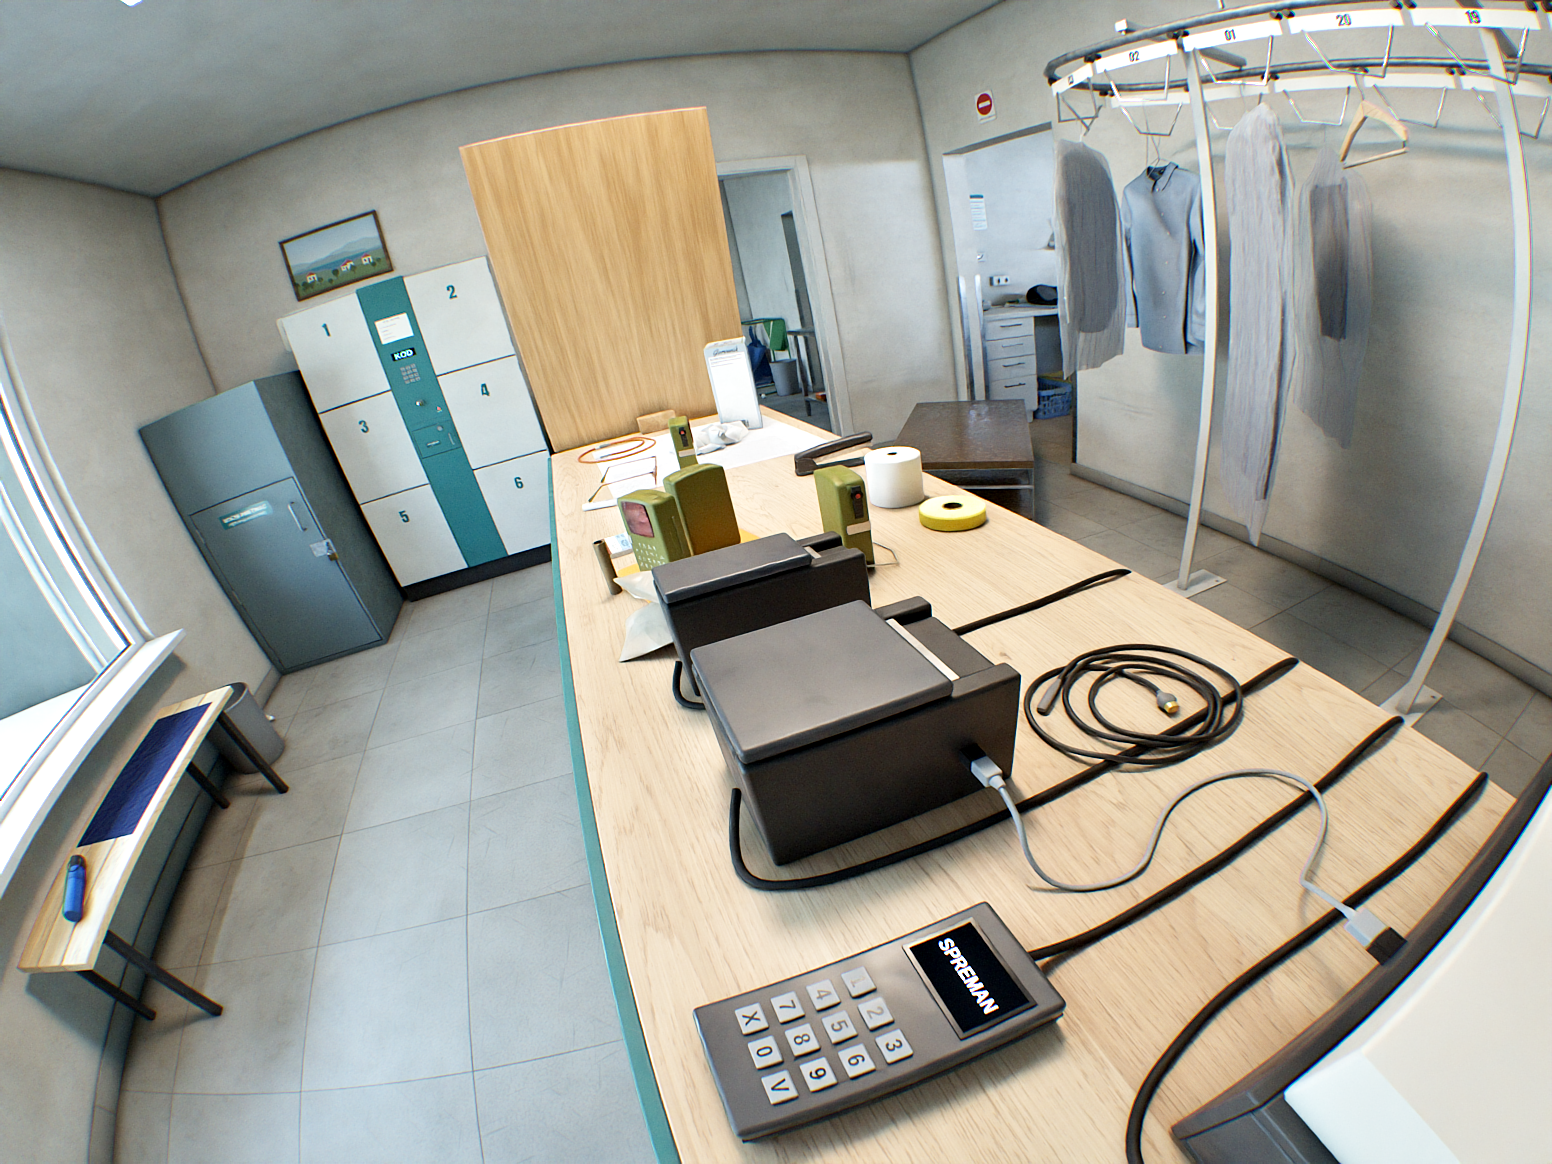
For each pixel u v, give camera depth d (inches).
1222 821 13.75
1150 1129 7.76
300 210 91.11
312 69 59.08
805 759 13.64
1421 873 10.25
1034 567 27.18
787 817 14.50
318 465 99.12
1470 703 49.32
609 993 44.49
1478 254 37.60
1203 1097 7.97
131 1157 22.81
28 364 48.29
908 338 146.47
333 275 100.25
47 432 53.09
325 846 62.76
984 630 23.55
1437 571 59.32
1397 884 10.32
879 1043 9.72
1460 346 45.83
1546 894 4.45
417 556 118.78
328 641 104.32
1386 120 22.94
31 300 46.94
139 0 20.08
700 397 67.71
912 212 129.91
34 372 49.72
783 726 13.65
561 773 70.36
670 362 63.88
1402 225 45.15
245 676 92.49
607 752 20.74
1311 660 63.46
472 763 74.04
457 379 104.95
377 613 108.58
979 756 14.91
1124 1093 8.61
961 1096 9.43
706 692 16.13
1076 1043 9.87
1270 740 15.64
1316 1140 4.45
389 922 52.44
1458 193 35.49
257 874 58.91
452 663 97.82
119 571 66.18
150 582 73.02
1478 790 11.39
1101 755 16.30
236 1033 39.32
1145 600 23.35
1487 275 37.89
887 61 108.15
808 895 14.59
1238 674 18.44
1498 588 50.69
